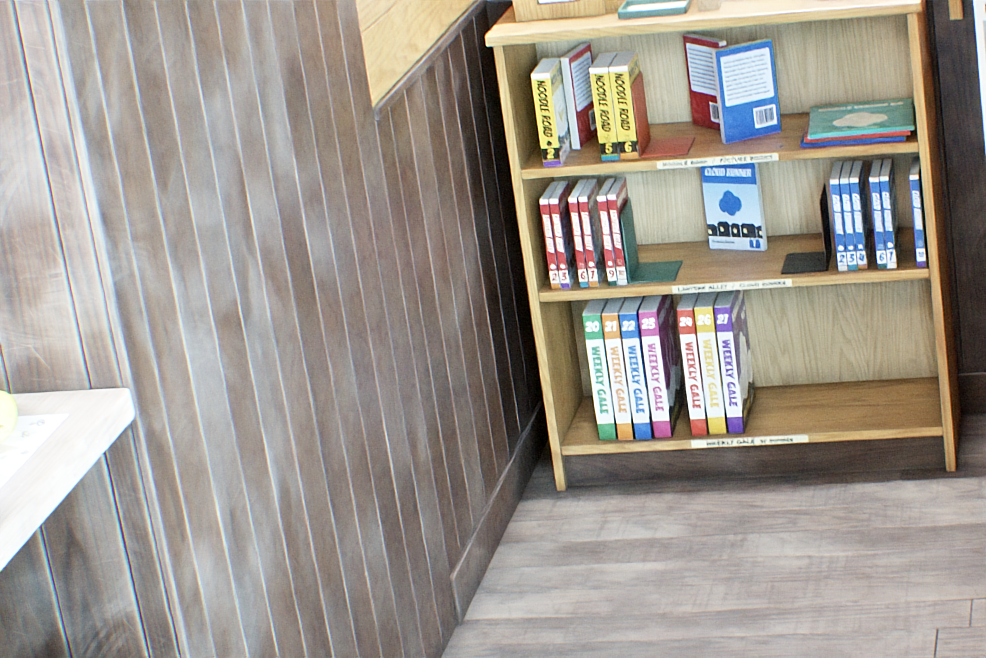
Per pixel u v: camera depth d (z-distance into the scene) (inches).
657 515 177.89
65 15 106.07
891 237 174.31
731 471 182.46
